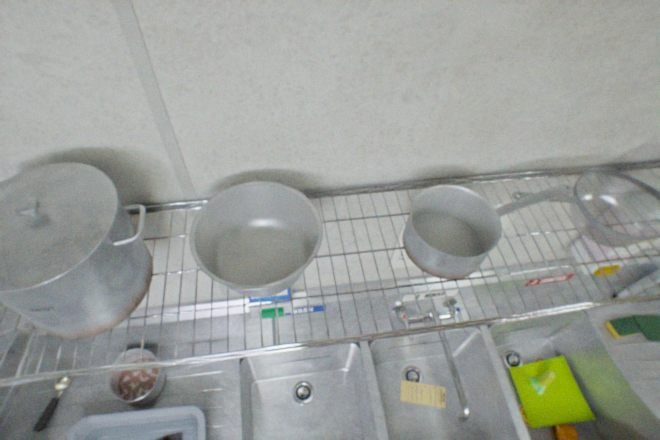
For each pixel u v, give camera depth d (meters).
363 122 0.762
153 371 1.361
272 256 0.787
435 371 1.687
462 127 0.810
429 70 0.687
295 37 0.606
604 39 0.682
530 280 1.403
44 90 0.611
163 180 0.813
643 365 1.420
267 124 0.734
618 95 0.793
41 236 0.548
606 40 0.684
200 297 1.247
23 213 0.544
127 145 0.727
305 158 0.818
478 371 1.527
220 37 0.588
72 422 1.257
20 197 0.590
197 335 1.376
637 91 0.793
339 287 1.310
